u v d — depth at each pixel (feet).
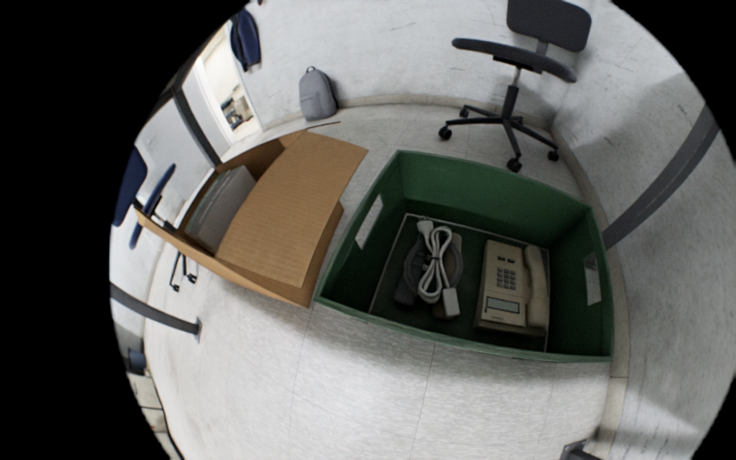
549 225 1.222
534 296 1.063
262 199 0.599
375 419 0.950
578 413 0.906
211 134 2.094
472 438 0.904
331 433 0.861
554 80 1.699
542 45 0.967
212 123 1.835
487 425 0.945
